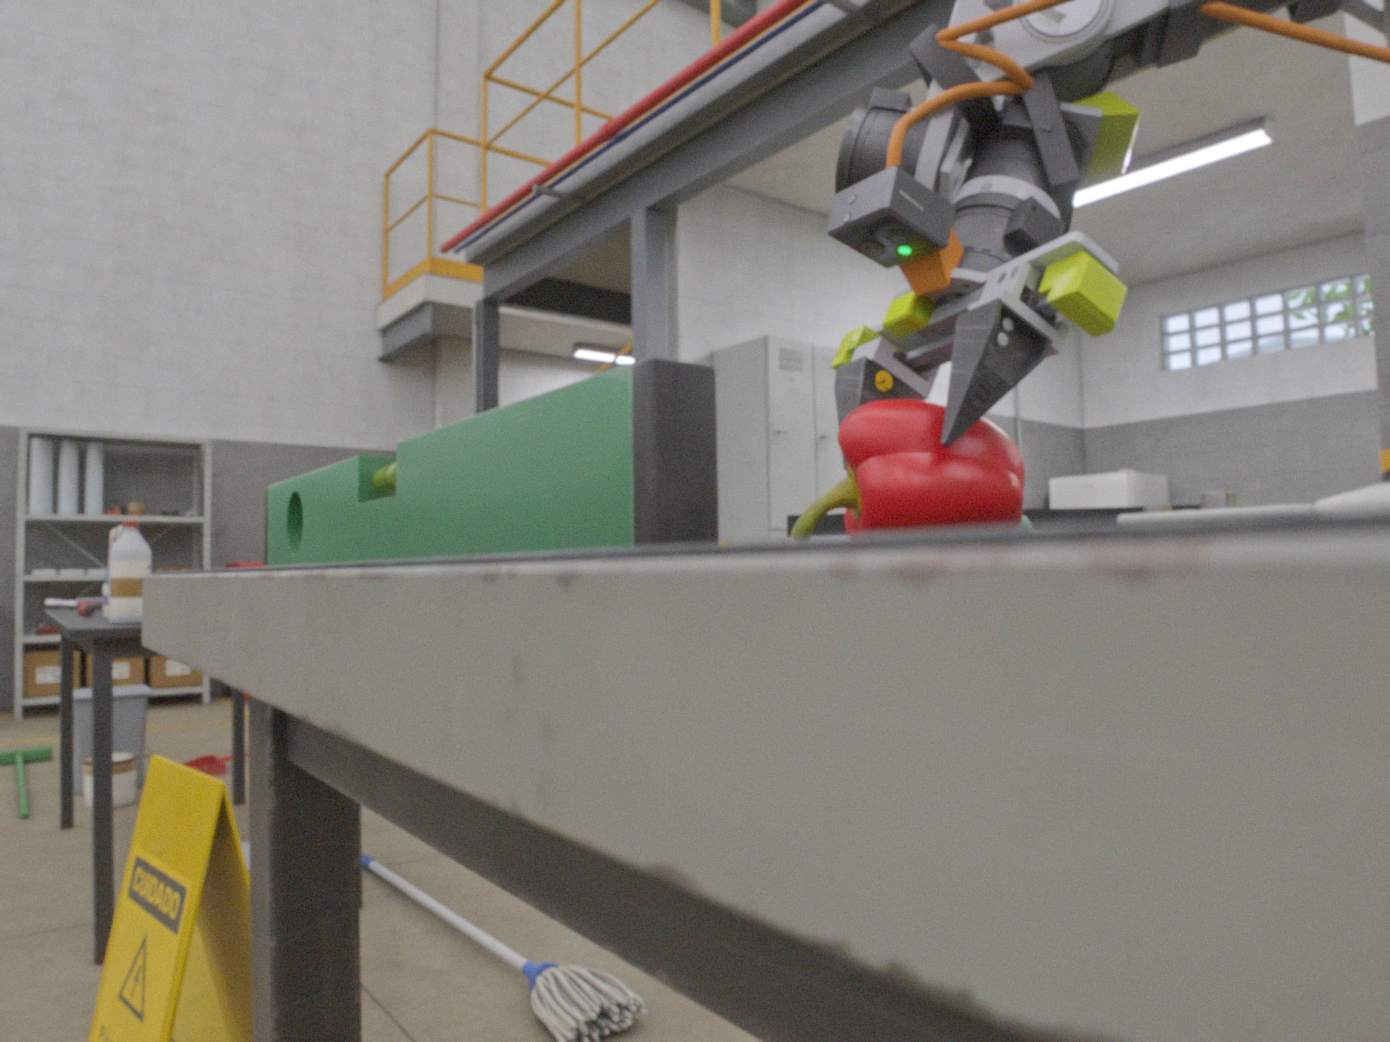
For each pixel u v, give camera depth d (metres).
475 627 0.165
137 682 5.804
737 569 0.108
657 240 4.387
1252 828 0.063
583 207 4.912
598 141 4.216
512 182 8.189
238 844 1.187
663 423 0.227
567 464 0.256
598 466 0.243
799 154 4.355
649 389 0.226
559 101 6.280
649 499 0.225
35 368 5.894
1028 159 0.451
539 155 8.376
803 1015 0.181
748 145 3.847
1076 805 0.074
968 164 0.496
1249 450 5.843
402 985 1.859
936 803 0.085
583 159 4.474
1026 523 0.587
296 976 0.489
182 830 1.221
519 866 0.277
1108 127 0.463
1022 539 0.084
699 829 0.113
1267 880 0.062
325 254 7.126
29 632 5.775
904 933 0.087
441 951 2.032
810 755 0.098
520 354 8.155
